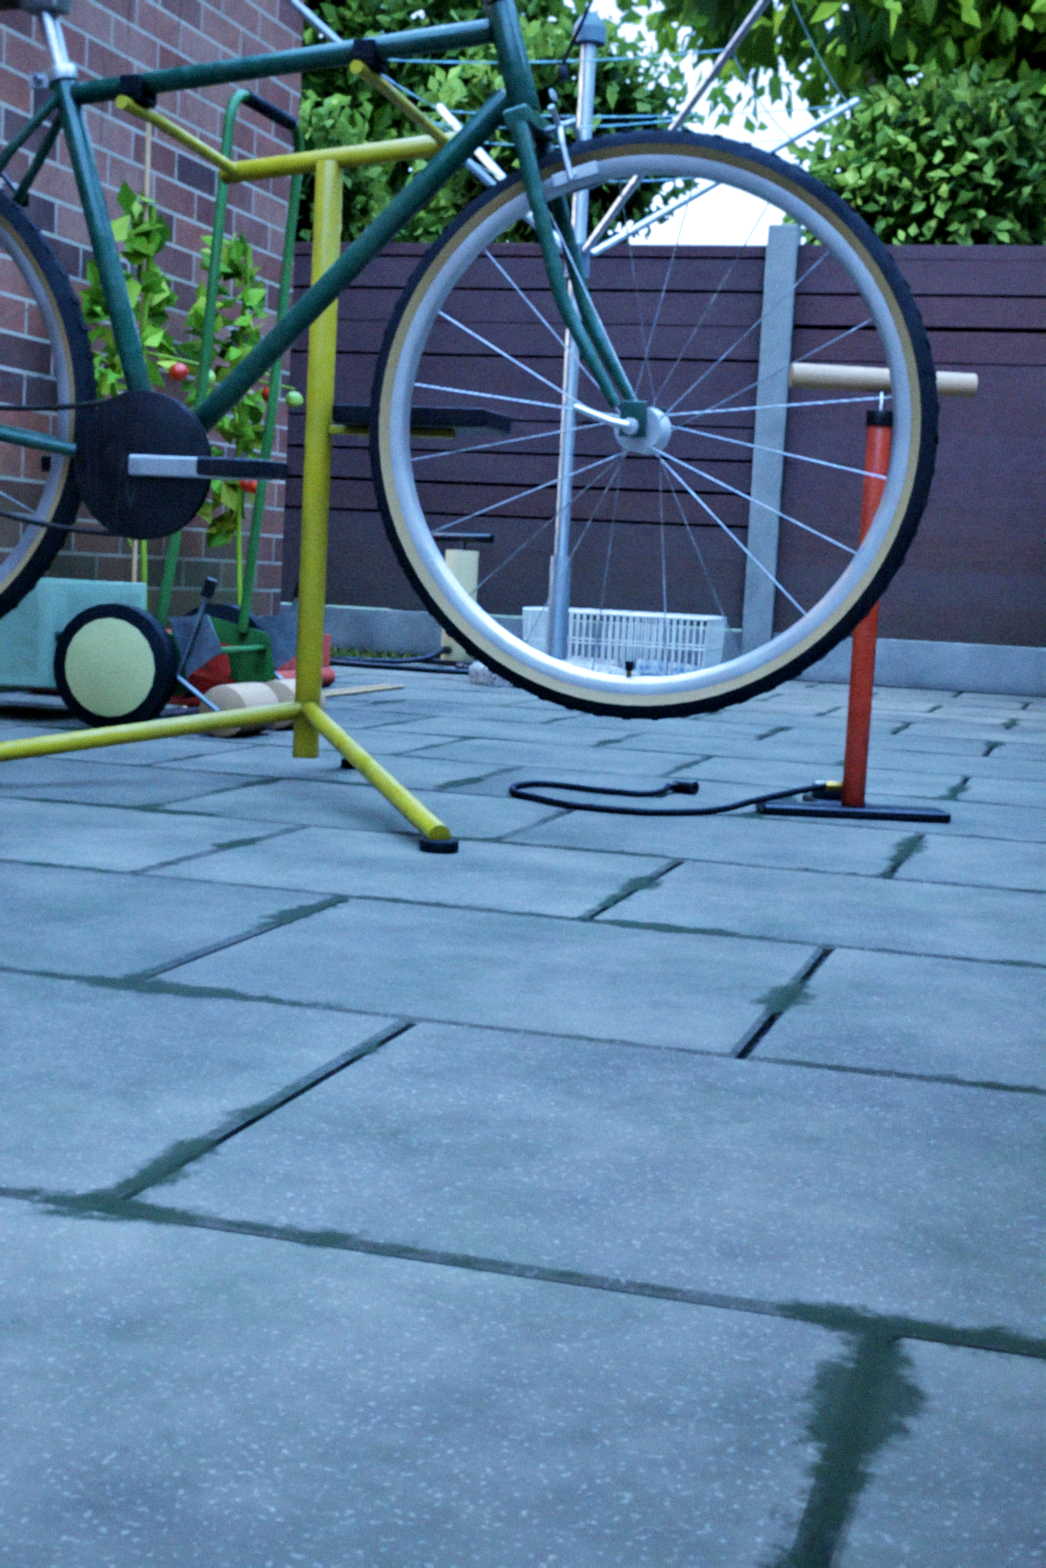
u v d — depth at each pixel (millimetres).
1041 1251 954
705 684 2391
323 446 2800
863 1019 1451
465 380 6880
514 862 2144
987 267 6362
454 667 6143
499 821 2495
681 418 6681
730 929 1801
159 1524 641
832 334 6517
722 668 2385
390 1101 1160
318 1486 673
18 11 4090
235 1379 758
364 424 2751
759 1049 1339
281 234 5431
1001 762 3785
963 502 6447
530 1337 814
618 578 6790
